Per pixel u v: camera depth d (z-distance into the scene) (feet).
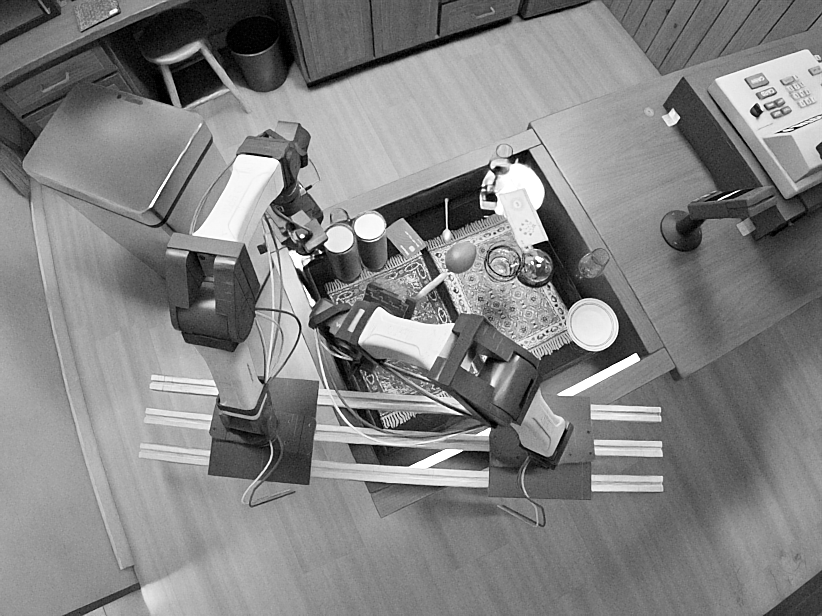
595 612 5.446
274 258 3.501
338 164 7.083
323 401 3.131
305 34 6.259
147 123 3.895
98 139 3.850
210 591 5.433
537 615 5.437
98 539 5.077
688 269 3.541
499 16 7.484
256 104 7.377
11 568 3.626
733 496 5.842
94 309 6.396
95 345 6.253
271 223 2.916
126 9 4.809
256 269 6.105
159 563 5.501
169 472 5.821
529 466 3.019
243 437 2.821
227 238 1.935
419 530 5.707
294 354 6.284
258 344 6.311
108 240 6.692
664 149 3.840
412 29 6.992
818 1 4.740
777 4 5.245
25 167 3.772
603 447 3.093
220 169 4.476
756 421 6.123
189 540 5.596
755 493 5.851
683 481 5.899
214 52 6.914
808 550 5.625
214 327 1.977
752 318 3.441
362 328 2.359
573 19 8.028
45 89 4.957
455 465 3.123
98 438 5.907
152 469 5.823
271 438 2.789
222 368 2.218
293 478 2.972
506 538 5.694
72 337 6.276
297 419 3.044
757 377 6.295
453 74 7.596
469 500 5.816
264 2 7.318
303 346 6.316
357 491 5.823
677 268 3.541
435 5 6.744
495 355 1.968
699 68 4.113
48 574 4.040
